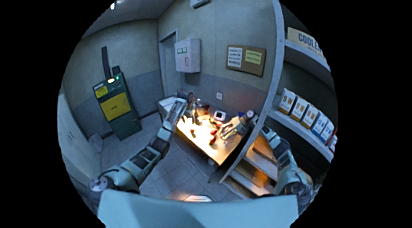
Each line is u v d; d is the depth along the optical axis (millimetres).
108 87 1070
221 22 570
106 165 1088
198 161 1236
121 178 129
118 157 1337
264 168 465
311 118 181
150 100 2422
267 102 331
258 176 706
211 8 500
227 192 999
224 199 914
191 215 55
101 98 1048
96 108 1273
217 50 814
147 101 2366
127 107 1551
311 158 314
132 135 1899
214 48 826
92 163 759
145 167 229
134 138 1827
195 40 846
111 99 1212
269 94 309
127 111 1584
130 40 1184
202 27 753
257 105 764
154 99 2502
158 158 325
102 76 1125
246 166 834
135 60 1578
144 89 2141
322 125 119
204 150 705
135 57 1535
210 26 681
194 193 1018
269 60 485
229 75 869
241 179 743
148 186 1026
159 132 402
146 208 53
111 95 1205
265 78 593
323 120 111
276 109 347
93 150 988
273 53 424
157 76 2228
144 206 55
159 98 2607
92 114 1210
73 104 609
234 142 758
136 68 1706
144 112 2441
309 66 148
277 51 191
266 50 457
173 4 708
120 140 1695
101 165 1033
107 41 757
